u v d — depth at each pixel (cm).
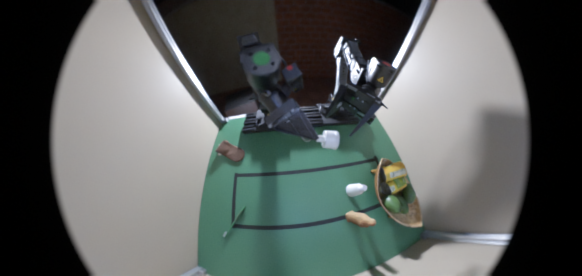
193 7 77.2
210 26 120.0
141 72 14.3
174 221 23.0
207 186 45.1
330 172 47.5
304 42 186.5
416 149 36.2
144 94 17.2
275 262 27.4
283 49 197.6
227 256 27.5
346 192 41.7
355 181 43.9
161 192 21.8
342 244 29.7
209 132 56.1
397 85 42.5
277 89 20.6
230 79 239.3
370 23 133.3
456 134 15.9
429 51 18.3
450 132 18.4
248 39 23.2
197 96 45.1
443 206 18.0
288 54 209.4
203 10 89.5
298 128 23.2
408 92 36.6
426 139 30.2
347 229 32.9
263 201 41.9
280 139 59.2
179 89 32.6
